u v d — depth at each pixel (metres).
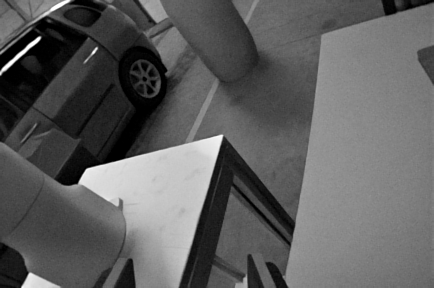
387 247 0.204
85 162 1.501
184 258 0.319
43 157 1.327
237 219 1.448
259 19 3.065
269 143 1.687
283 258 1.167
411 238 0.197
